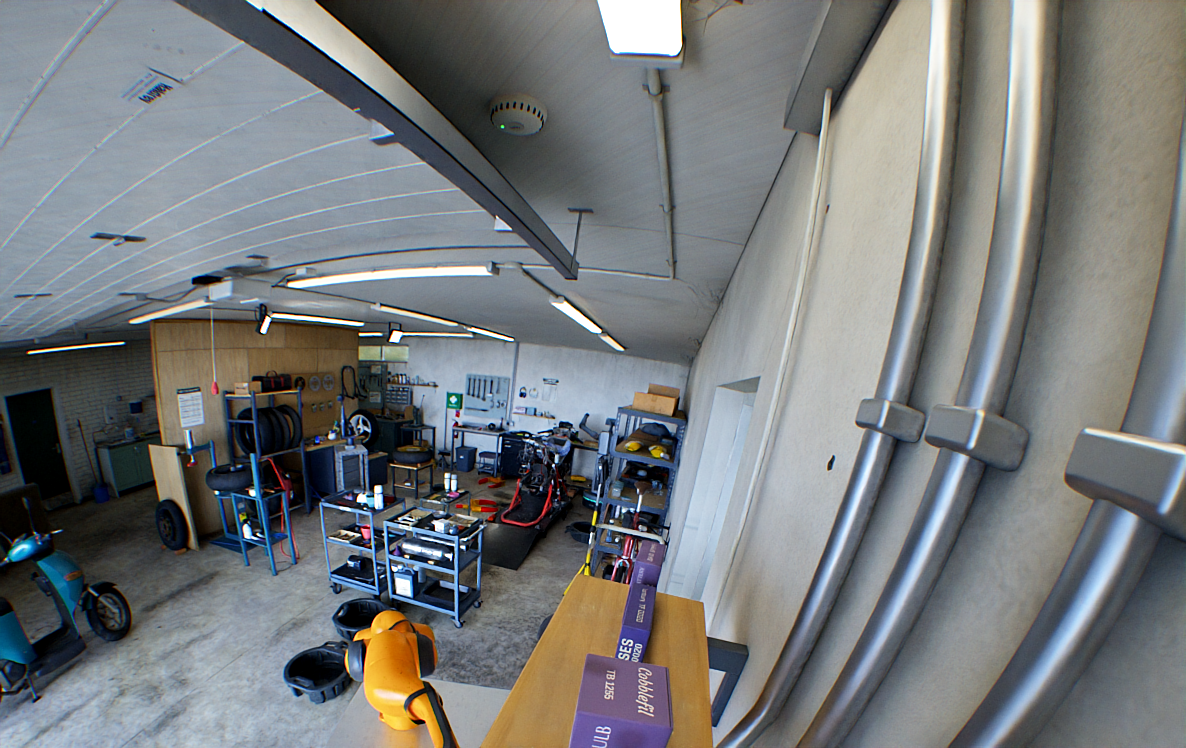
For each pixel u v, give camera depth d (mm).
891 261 205
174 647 2377
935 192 123
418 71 407
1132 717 52
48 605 2284
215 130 307
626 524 4365
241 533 3412
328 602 3285
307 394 4949
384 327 5308
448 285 2345
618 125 571
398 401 7604
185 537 3508
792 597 333
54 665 1639
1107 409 66
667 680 204
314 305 3060
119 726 1674
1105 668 63
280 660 2554
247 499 4331
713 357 1759
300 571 3655
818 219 366
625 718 177
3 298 591
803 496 352
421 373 7415
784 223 547
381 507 3066
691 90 429
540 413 7163
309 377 4879
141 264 783
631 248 1342
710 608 706
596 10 282
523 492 6208
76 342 2891
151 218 517
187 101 227
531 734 266
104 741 1549
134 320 2277
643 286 1900
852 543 216
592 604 430
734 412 1427
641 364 6538
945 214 127
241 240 805
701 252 1242
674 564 1751
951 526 129
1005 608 107
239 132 331
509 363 7004
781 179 587
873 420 184
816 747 190
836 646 236
